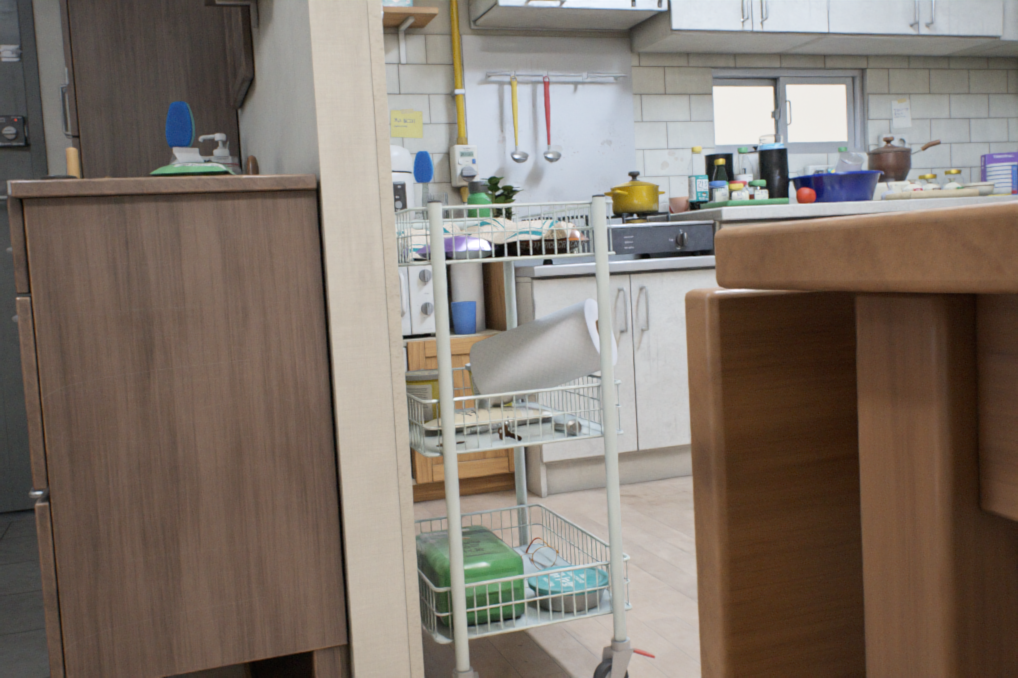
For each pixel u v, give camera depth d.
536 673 1.774
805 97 4.017
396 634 1.504
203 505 1.422
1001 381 0.320
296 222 1.444
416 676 1.515
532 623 1.641
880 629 0.365
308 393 1.462
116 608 1.392
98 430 1.372
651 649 1.853
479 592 1.618
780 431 0.416
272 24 1.819
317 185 1.469
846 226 0.319
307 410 1.463
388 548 1.493
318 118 1.426
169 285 1.392
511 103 3.549
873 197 3.752
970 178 4.223
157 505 1.402
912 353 0.338
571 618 1.652
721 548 0.411
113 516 1.384
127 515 1.390
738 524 0.411
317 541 1.478
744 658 0.416
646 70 3.713
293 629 1.473
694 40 3.544
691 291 0.418
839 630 0.430
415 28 3.432
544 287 3.015
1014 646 0.342
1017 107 4.283
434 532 1.813
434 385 1.835
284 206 1.437
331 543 1.485
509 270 2.050
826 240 0.329
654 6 3.367
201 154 2.625
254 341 1.433
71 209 1.347
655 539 2.559
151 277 1.384
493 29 3.522
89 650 1.383
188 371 1.406
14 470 3.243
